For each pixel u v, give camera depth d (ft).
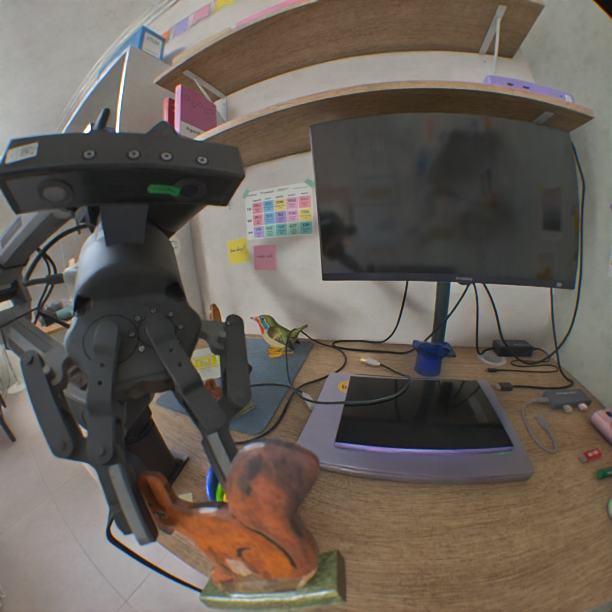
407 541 0.450
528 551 0.230
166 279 0.388
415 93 0.765
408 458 0.725
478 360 1.403
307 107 1.000
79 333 0.288
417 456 0.723
